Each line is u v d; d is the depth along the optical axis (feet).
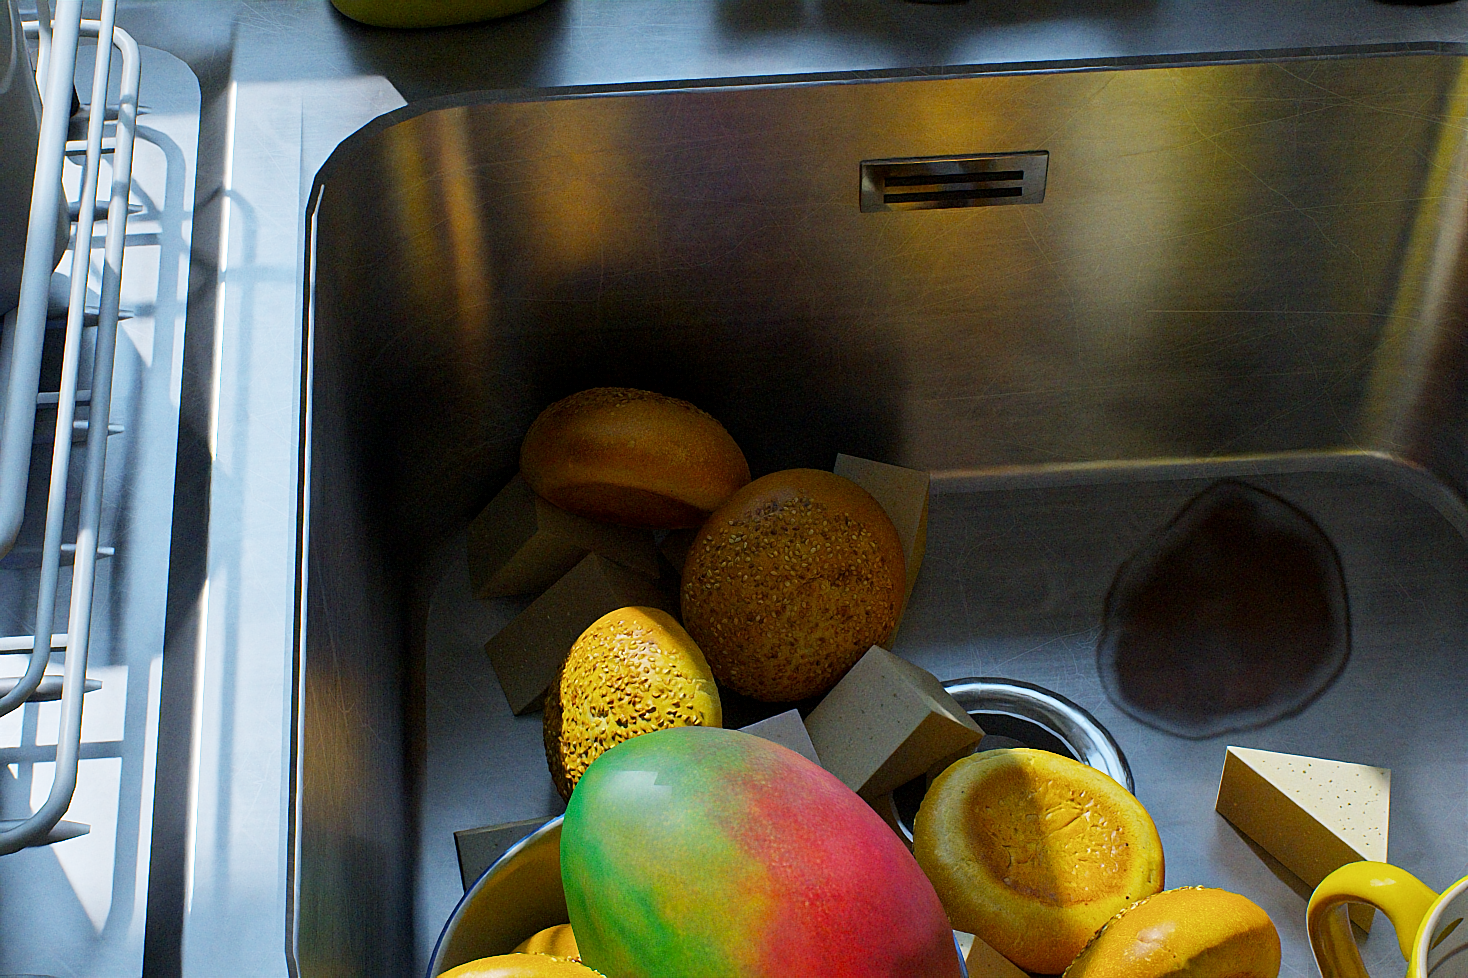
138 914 2.281
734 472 3.045
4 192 2.539
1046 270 3.127
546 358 3.157
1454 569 3.235
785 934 2.438
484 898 2.693
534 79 2.930
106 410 2.535
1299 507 3.298
